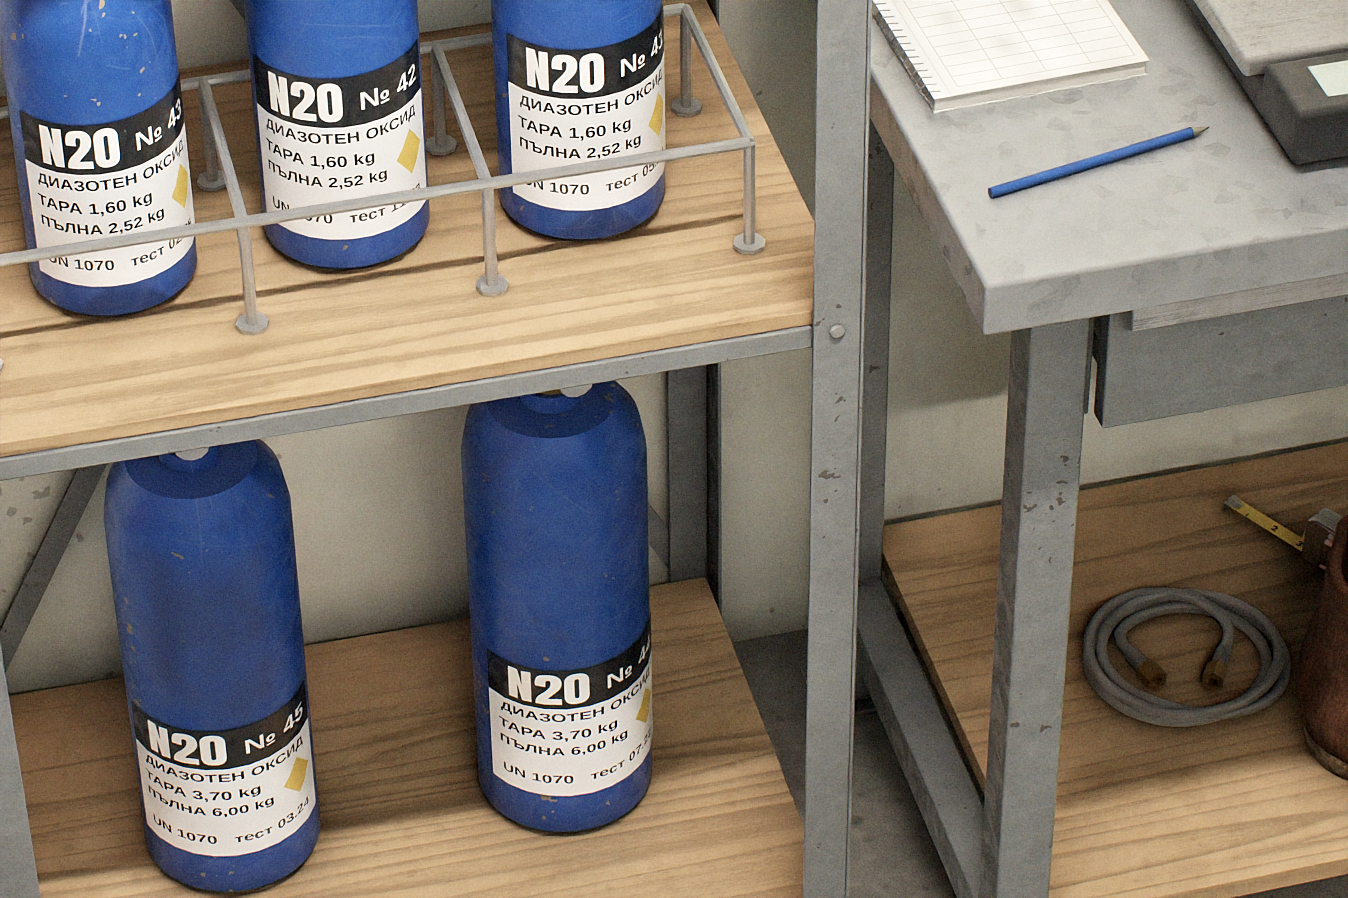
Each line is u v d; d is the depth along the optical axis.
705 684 3.101
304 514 3.110
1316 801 2.875
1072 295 2.390
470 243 2.632
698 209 2.651
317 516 3.114
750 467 3.176
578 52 2.528
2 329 2.580
